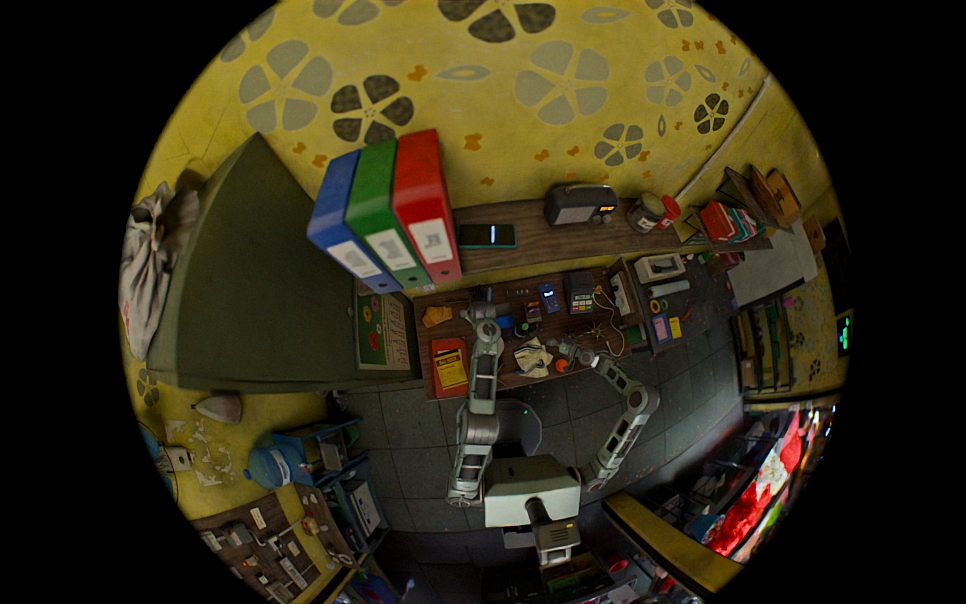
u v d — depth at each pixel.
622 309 1.155
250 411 0.774
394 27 0.129
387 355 0.814
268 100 0.139
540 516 0.432
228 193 0.159
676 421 1.705
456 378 1.126
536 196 0.641
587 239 0.608
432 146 0.315
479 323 0.632
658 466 1.568
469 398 0.559
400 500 1.524
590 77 0.255
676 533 0.578
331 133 0.290
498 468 0.708
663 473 1.530
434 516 1.487
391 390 1.837
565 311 1.261
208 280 0.141
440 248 0.410
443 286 1.222
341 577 0.539
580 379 1.875
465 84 0.276
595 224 0.625
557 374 1.165
